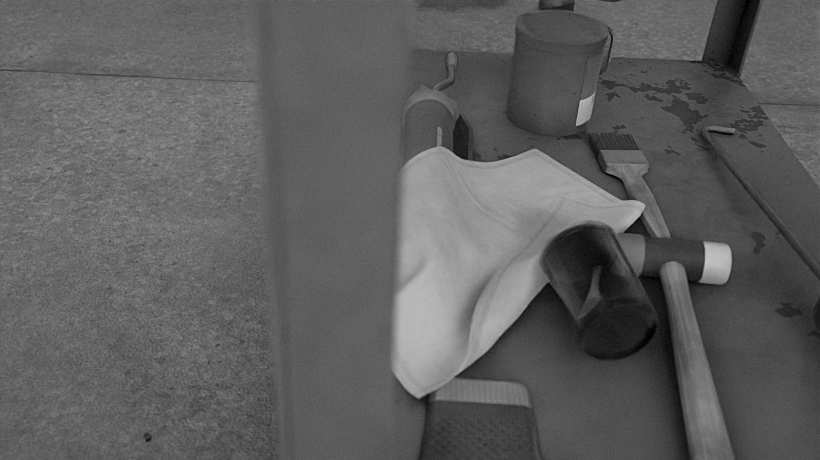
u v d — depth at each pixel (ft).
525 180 3.163
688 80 3.941
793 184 3.230
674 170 3.277
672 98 3.782
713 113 3.680
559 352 2.426
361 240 0.937
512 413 2.201
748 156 3.389
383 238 0.935
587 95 3.400
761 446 2.181
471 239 2.733
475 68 3.950
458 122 3.412
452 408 2.206
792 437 2.210
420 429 2.172
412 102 3.255
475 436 2.134
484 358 2.392
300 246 0.942
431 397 2.245
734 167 3.209
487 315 2.426
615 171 3.200
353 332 1.015
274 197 0.905
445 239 2.545
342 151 0.872
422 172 2.808
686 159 3.349
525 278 2.566
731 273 2.764
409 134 3.077
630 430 2.202
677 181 3.212
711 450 2.061
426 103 3.218
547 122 3.424
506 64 4.000
